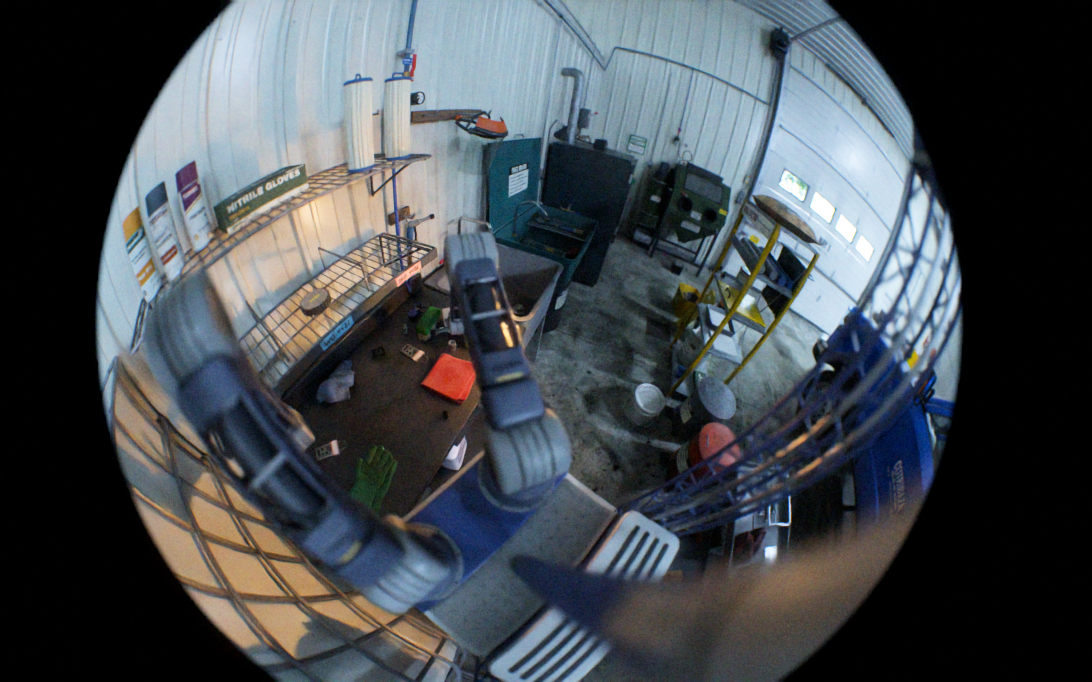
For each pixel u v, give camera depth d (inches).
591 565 13.92
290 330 27.75
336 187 17.48
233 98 7.09
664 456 60.79
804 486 6.63
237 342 5.99
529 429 14.46
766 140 93.76
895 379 22.34
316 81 15.65
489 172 57.56
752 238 134.38
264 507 4.62
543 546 16.56
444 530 15.45
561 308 92.64
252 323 21.32
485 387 15.38
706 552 38.73
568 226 92.63
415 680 5.54
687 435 65.50
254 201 12.54
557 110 83.98
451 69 33.66
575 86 73.69
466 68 36.65
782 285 46.52
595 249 109.00
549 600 4.31
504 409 14.49
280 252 22.93
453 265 18.12
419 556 8.68
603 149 92.79
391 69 24.04
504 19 34.05
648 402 69.94
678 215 133.00
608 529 17.68
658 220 159.06
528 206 86.10
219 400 4.13
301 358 19.61
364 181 31.64
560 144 87.31
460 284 17.49
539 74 60.49
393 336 41.89
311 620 6.54
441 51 28.83
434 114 32.94
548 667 7.33
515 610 12.25
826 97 43.17
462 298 17.18
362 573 6.39
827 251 103.56
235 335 5.82
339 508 6.81
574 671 6.94
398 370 37.33
